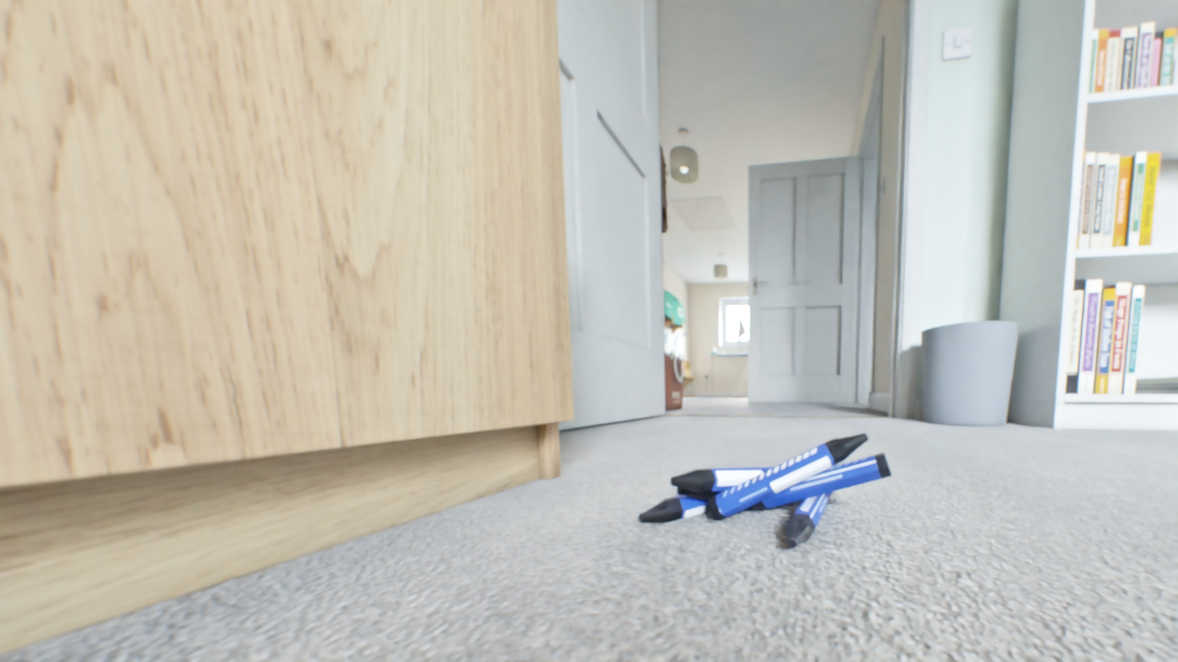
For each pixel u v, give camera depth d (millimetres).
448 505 282
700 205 4430
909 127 1185
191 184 144
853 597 161
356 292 197
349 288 194
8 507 126
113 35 127
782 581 175
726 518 263
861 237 2989
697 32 2314
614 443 650
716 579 177
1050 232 943
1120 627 141
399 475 248
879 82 2220
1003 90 1144
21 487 128
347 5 191
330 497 212
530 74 318
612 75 998
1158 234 1087
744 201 4357
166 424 139
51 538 133
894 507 288
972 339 965
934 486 353
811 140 3303
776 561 196
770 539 225
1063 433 819
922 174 1185
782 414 1531
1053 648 129
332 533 213
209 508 169
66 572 136
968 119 1165
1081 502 302
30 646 130
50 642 132
